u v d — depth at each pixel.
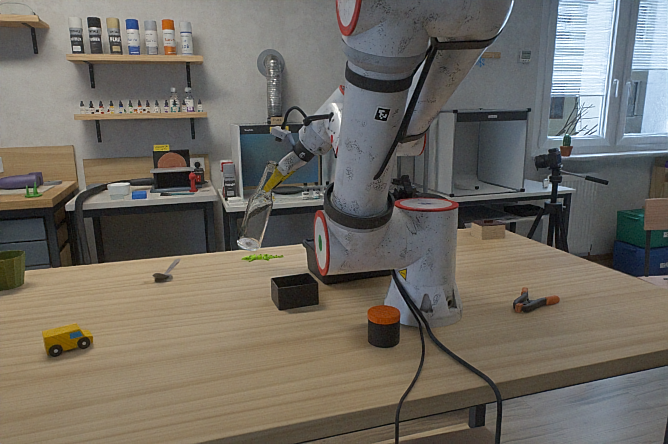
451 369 0.731
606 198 3.950
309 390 0.683
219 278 1.139
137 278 1.149
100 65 2.711
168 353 0.793
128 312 0.956
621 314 0.910
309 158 1.094
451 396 0.675
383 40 0.596
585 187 3.716
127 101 2.789
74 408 0.651
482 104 3.445
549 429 1.969
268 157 2.932
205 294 1.043
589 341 0.810
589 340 0.813
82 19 2.639
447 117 2.873
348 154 0.725
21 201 2.191
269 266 1.220
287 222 3.219
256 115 3.013
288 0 2.922
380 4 0.563
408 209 0.852
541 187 3.188
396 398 0.661
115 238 2.930
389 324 0.791
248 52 2.920
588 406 2.114
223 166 2.587
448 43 0.663
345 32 0.617
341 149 0.736
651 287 1.040
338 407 0.643
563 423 2.004
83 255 2.276
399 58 0.611
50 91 2.669
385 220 0.794
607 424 1.994
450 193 2.903
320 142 1.052
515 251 1.310
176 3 2.753
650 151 3.872
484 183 3.344
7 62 2.583
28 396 0.680
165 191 2.571
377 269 0.864
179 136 2.910
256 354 0.785
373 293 1.033
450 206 0.862
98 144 2.794
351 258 0.823
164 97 2.840
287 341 0.827
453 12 0.588
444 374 0.718
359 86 0.653
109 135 2.800
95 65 2.704
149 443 0.580
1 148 2.639
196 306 0.980
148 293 1.054
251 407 0.646
